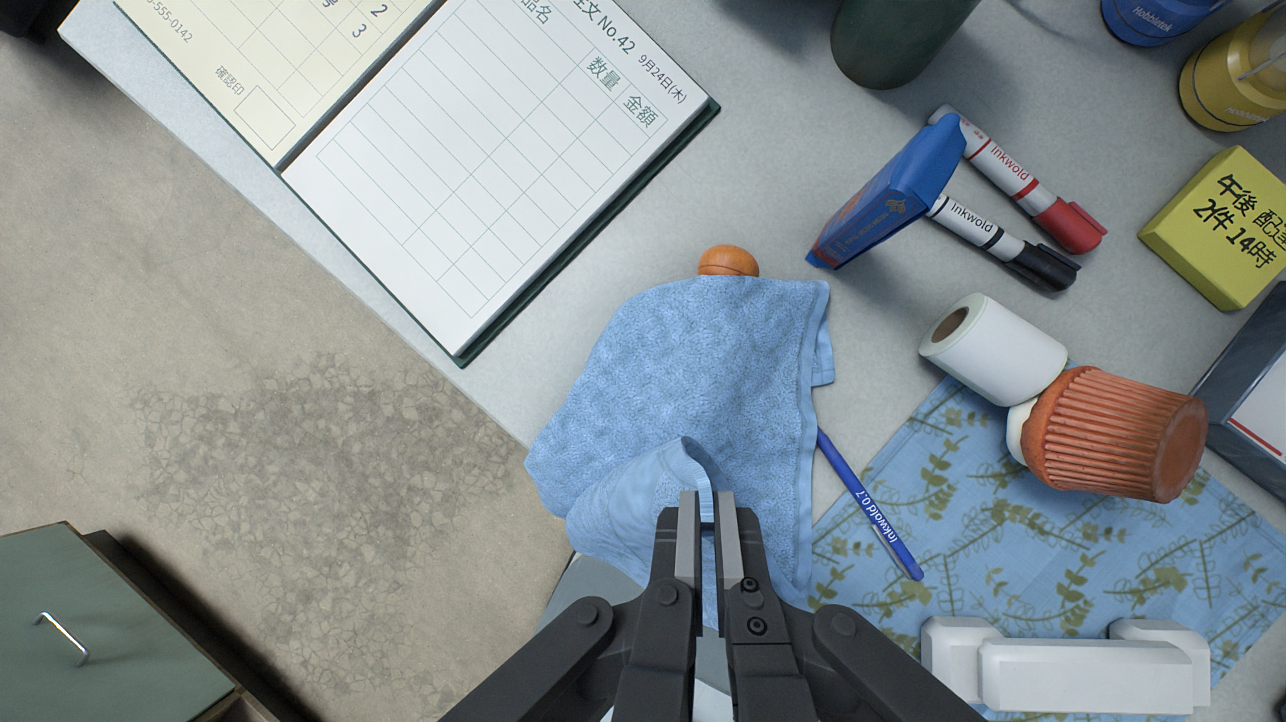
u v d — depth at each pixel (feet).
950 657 0.860
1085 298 0.936
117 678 2.758
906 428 0.949
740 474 0.925
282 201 1.020
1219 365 0.908
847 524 0.954
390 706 3.436
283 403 3.480
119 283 3.547
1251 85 0.828
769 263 0.967
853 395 0.959
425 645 3.423
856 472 0.958
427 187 0.966
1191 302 0.926
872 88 0.955
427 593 3.423
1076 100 0.938
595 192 0.948
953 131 0.585
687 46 0.977
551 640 0.305
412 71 0.968
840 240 0.823
